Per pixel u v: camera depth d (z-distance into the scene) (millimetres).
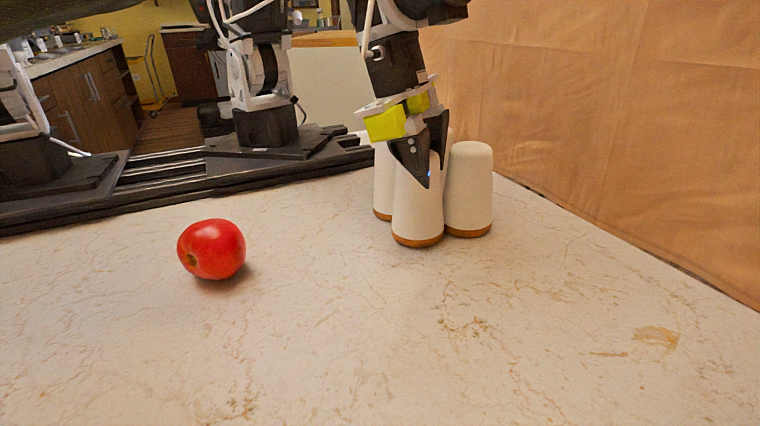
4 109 466
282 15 527
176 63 4653
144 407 265
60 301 367
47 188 495
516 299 347
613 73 394
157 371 291
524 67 508
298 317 337
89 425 255
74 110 2112
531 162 537
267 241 449
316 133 667
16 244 464
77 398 273
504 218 476
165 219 506
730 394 258
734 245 332
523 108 527
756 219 312
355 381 277
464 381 274
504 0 510
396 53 341
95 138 2342
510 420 247
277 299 358
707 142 334
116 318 344
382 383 275
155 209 533
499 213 487
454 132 689
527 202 511
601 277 369
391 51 337
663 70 350
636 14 360
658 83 357
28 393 278
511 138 559
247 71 553
